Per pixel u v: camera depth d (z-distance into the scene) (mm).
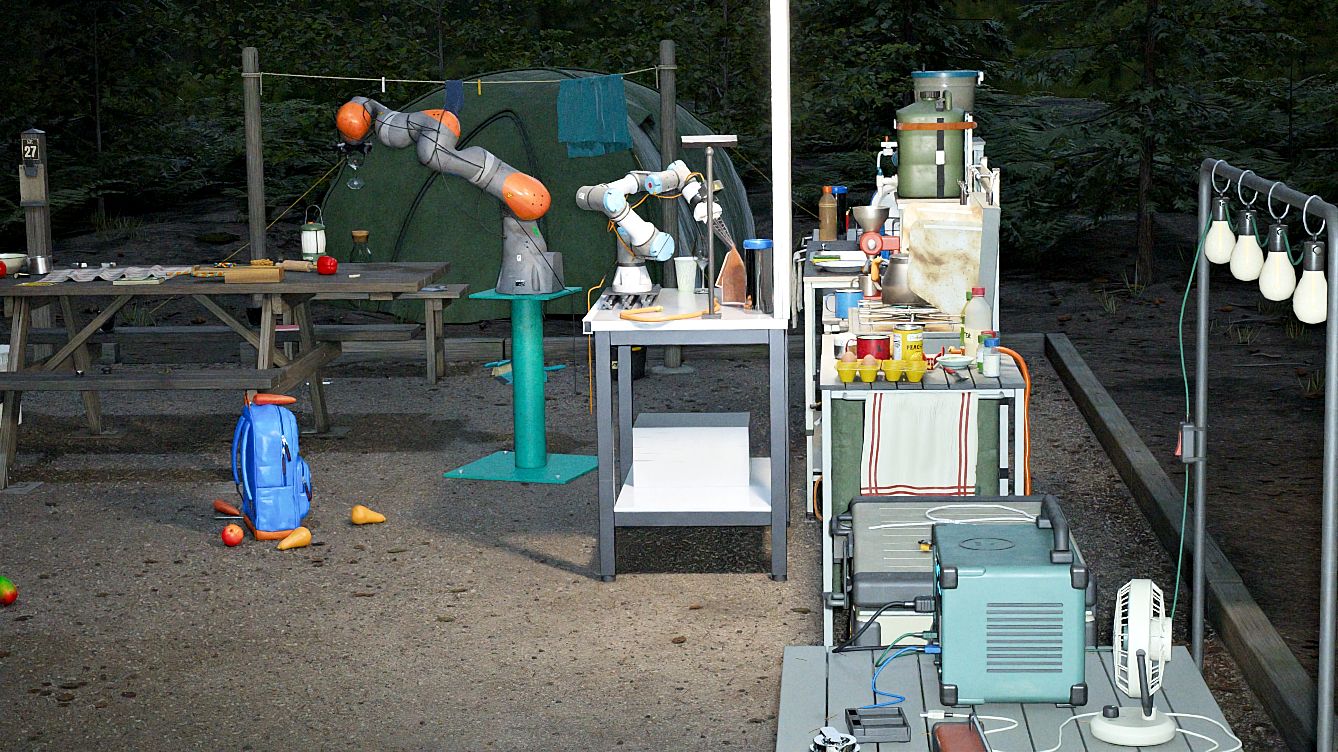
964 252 6320
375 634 6785
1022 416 5770
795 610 6965
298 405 10883
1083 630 3465
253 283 9112
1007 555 3528
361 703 6100
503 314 13363
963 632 3471
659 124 14938
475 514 8415
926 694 3573
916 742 3338
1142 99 13599
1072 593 3451
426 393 11163
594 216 13651
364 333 10022
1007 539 3635
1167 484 8173
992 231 6302
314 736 5832
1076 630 3460
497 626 6857
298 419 10499
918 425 5725
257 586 7397
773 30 7078
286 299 9252
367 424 10333
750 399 10823
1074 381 10618
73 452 9784
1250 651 6114
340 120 9010
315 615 7015
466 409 10681
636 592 7232
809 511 8230
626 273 7663
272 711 6051
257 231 11755
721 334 7234
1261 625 6319
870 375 5807
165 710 6075
